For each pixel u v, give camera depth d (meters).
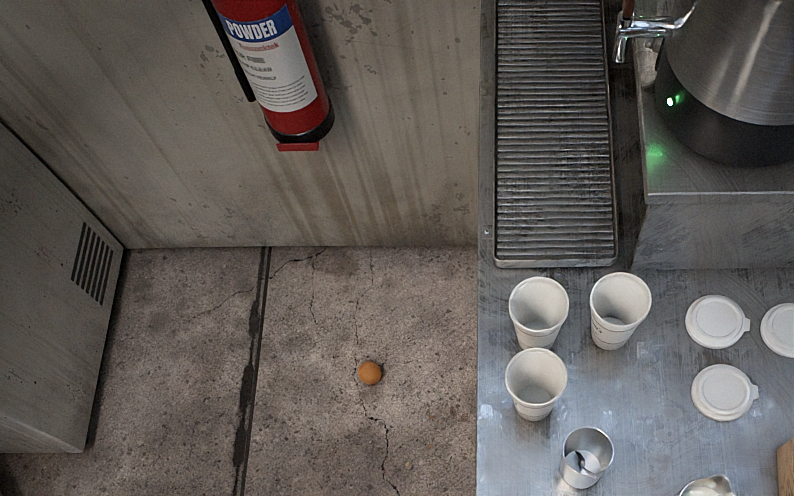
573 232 0.946
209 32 1.303
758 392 0.892
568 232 0.946
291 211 1.849
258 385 1.908
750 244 0.893
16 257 1.538
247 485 1.821
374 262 2.024
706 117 0.743
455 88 1.444
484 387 0.901
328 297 1.990
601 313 0.911
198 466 1.839
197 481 1.826
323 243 1.993
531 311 0.903
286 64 1.200
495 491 0.857
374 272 2.013
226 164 1.666
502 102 1.037
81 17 1.290
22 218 1.559
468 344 1.939
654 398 0.892
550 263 0.940
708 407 0.874
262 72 1.204
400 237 1.962
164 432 1.870
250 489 1.817
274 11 1.107
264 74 1.209
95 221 1.834
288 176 1.712
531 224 0.950
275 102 1.273
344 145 1.607
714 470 0.861
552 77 1.050
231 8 1.084
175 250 2.046
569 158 1.004
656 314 0.930
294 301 1.987
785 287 0.939
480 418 0.888
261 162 1.661
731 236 0.875
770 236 0.875
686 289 0.940
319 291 1.996
